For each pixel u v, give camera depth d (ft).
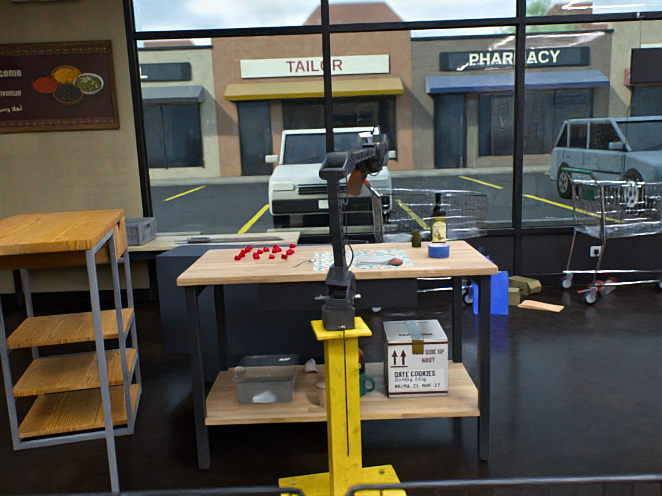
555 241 16.695
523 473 7.624
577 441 8.362
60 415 9.295
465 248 8.640
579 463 7.809
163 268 10.525
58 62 15.752
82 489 7.639
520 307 14.855
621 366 10.942
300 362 10.538
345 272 6.588
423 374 8.194
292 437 8.760
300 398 8.352
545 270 16.843
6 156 16.207
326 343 6.613
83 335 8.782
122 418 9.107
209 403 8.303
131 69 15.804
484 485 2.827
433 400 8.134
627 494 7.117
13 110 15.971
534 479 2.836
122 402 9.679
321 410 7.957
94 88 15.869
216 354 10.784
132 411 9.334
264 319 10.380
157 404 10.054
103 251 8.594
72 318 9.690
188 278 7.395
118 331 8.752
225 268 7.871
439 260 7.874
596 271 14.617
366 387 8.638
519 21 15.599
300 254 8.649
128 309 10.101
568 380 10.410
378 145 7.601
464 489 2.842
